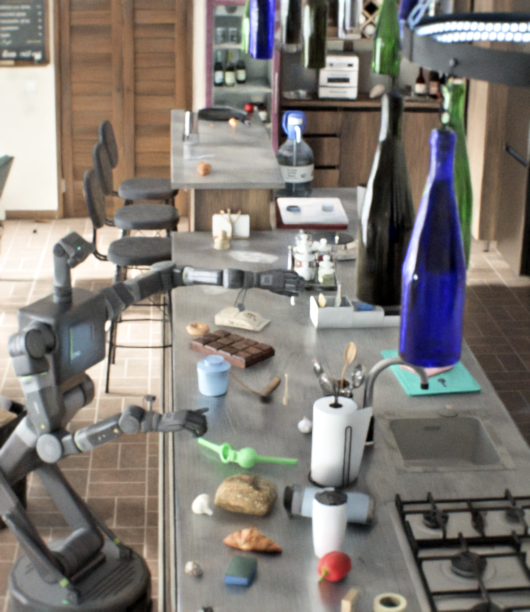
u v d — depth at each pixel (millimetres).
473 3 8663
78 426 5943
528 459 3710
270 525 3313
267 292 5130
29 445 4027
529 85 1400
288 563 3129
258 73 9082
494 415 4013
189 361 4403
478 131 8638
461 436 4015
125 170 9337
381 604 2949
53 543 4428
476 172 8724
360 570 3102
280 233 5955
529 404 6297
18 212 9363
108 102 9145
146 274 4269
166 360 6747
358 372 3762
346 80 9047
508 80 1413
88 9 8876
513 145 8229
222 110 7610
